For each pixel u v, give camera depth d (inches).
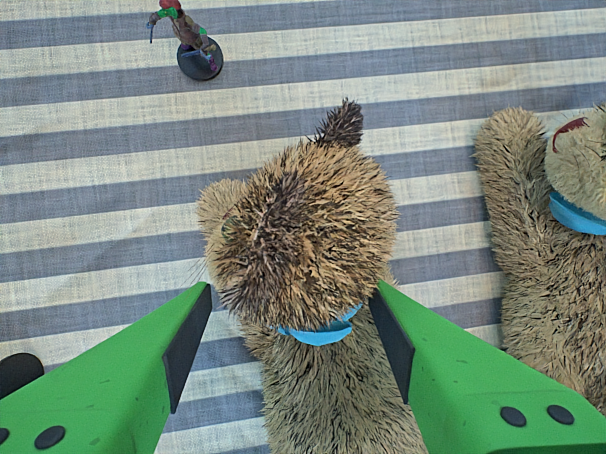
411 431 5.25
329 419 5.13
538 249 6.58
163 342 3.49
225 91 7.28
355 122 4.63
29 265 6.87
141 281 7.05
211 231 6.32
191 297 4.53
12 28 6.92
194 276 7.15
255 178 4.34
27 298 6.85
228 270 4.14
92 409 2.55
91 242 6.98
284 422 5.76
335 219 3.70
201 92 7.23
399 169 7.59
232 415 7.17
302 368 5.32
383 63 7.60
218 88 7.26
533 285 6.68
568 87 7.99
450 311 7.63
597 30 8.08
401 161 7.60
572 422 2.48
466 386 2.84
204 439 7.11
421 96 7.66
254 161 7.31
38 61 6.95
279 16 7.41
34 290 6.87
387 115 7.59
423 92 7.67
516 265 6.87
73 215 6.96
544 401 2.69
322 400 5.06
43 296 6.88
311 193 3.60
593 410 2.63
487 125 7.11
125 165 7.07
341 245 3.77
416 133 7.64
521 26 7.91
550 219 6.59
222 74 7.28
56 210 6.93
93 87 7.04
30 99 6.92
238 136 7.28
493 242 7.56
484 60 7.81
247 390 7.21
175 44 7.20
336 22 7.52
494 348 3.41
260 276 3.05
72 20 7.02
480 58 7.81
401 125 7.61
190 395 7.10
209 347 7.15
